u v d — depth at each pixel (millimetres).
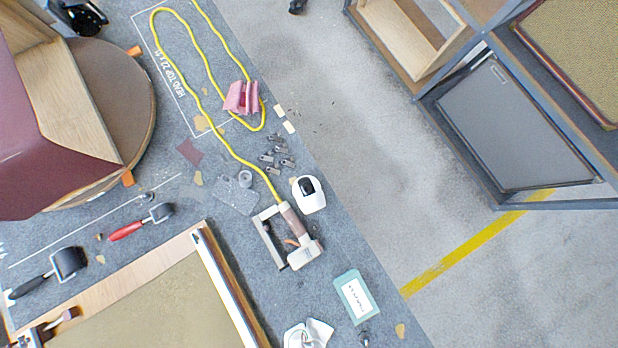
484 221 1562
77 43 764
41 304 646
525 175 1321
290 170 736
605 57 824
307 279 671
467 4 1053
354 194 1584
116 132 704
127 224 694
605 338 1429
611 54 808
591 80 886
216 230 695
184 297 614
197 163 734
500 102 1236
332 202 718
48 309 644
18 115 447
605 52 817
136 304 609
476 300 1461
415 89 1666
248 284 666
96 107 715
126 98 727
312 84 1749
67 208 700
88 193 665
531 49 973
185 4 857
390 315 656
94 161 554
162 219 676
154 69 800
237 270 673
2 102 450
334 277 674
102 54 757
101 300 633
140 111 719
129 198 710
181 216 701
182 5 856
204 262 618
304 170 737
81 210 700
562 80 942
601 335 1432
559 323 1442
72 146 674
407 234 1536
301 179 661
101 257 674
